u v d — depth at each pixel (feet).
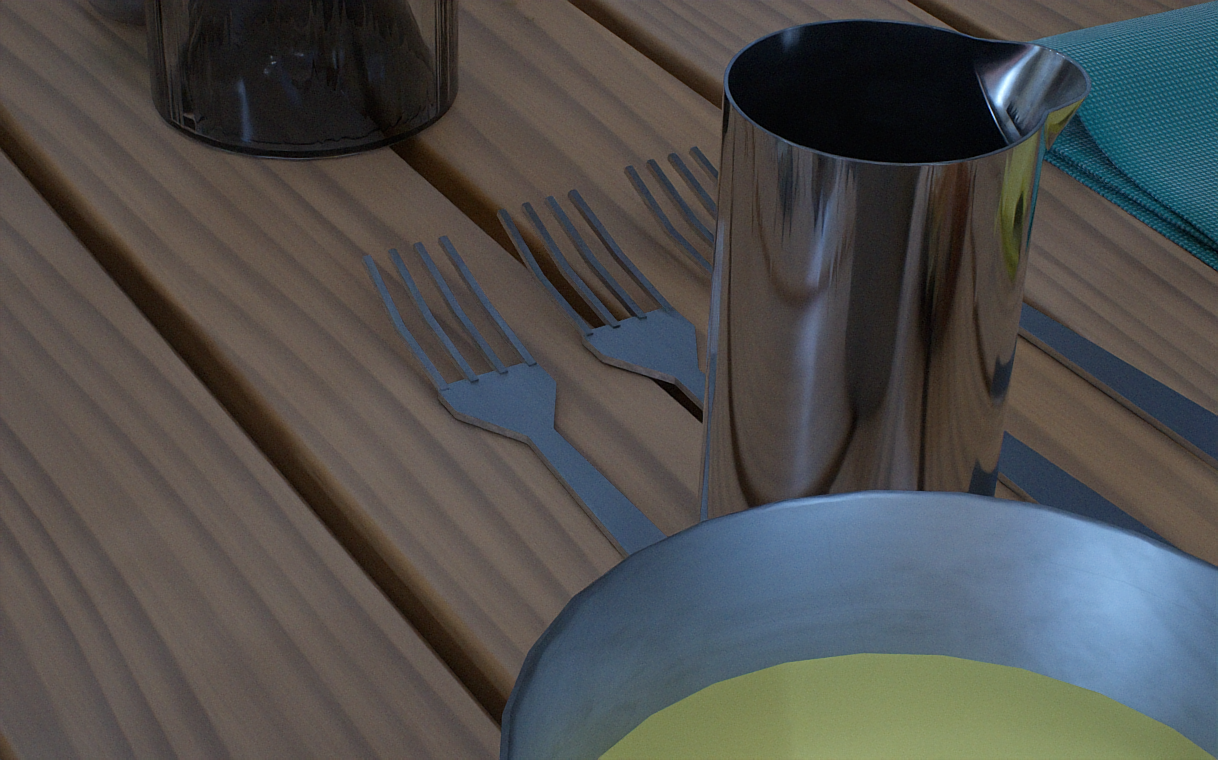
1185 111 2.053
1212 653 1.075
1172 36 2.107
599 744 1.074
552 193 1.979
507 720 0.969
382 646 1.495
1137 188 1.984
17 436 1.672
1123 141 2.015
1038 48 1.419
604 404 1.724
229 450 1.665
